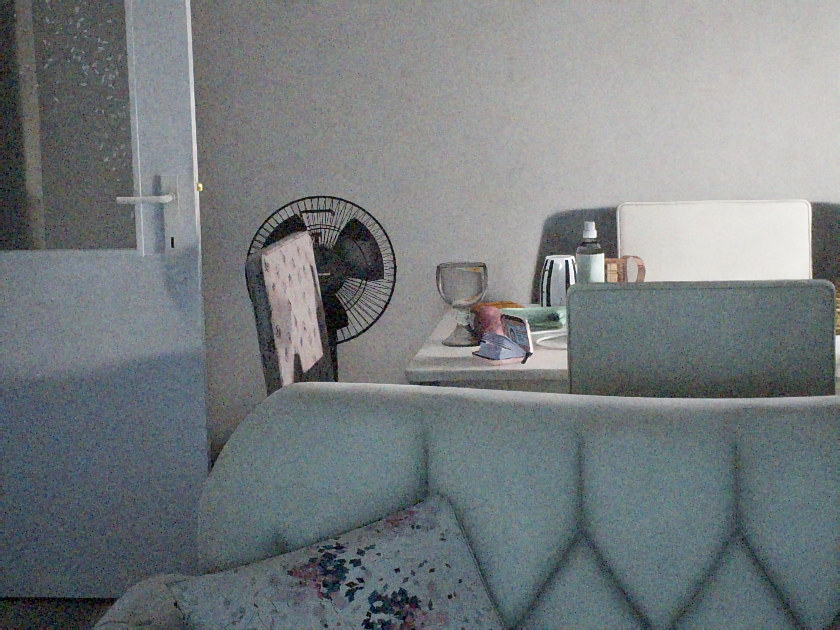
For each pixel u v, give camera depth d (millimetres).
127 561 5188
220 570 2989
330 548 2854
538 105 5245
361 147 5318
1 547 5225
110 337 5104
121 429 5137
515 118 5257
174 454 5130
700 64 5179
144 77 4994
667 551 2892
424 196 5317
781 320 3661
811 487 2864
